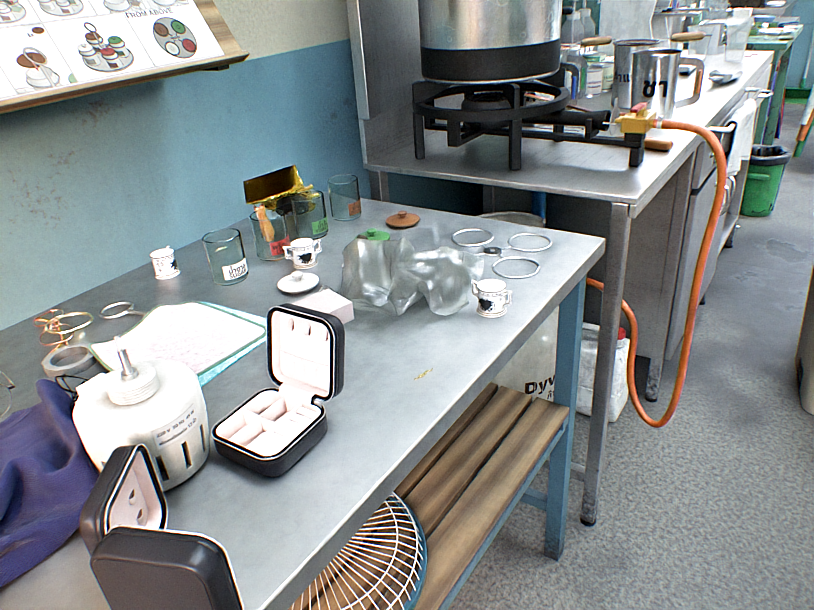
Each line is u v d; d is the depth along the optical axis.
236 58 0.982
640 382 2.001
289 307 0.679
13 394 0.785
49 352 0.872
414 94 1.346
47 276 1.005
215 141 1.221
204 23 0.966
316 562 0.541
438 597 0.865
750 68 2.125
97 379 0.629
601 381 1.308
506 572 1.418
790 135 4.354
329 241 1.154
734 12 4.463
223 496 0.602
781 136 4.347
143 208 1.122
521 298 0.907
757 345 2.131
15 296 0.969
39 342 0.899
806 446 1.691
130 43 0.868
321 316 0.656
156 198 1.140
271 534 0.557
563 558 1.439
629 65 1.653
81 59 0.812
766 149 3.110
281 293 0.980
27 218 0.958
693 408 1.869
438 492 1.039
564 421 1.200
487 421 1.189
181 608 0.442
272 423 0.659
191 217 1.214
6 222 0.934
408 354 0.799
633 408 1.891
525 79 1.234
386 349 0.813
